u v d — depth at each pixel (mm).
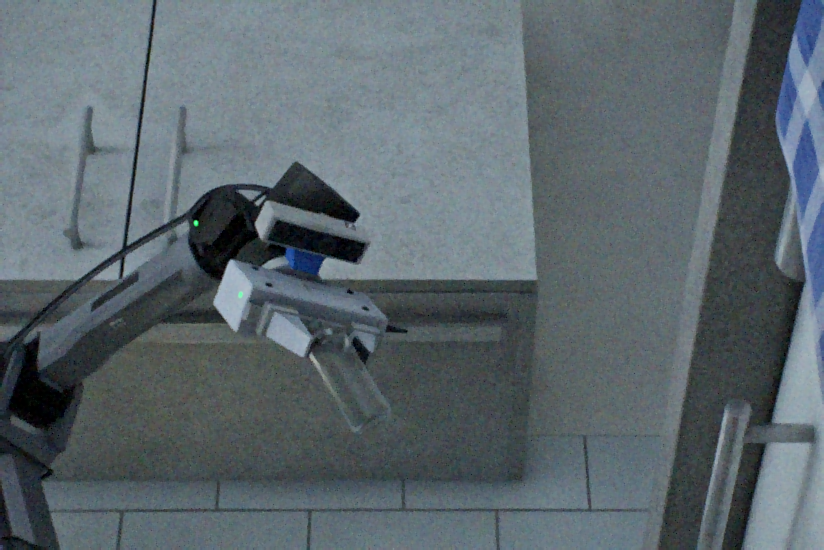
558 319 2248
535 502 2078
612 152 2426
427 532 2053
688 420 1050
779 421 1020
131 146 1964
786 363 1001
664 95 2494
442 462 2071
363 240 1561
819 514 924
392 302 1871
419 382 1966
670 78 2514
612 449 2124
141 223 1895
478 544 2043
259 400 1989
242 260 1598
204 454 2060
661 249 2319
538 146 2433
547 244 2325
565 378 2191
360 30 2080
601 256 2312
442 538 2048
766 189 913
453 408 1999
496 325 1879
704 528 995
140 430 2027
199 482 2095
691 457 1076
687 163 2414
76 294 1862
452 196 1919
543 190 2383
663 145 2434
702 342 999
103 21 2087
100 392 1978
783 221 697
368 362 1482
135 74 2034
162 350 1927
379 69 2040
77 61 2046
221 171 1941
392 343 1919
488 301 1870
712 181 937
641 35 2568
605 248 2320
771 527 1044
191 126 1983
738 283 964
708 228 949
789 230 693
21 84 2023
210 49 2059
